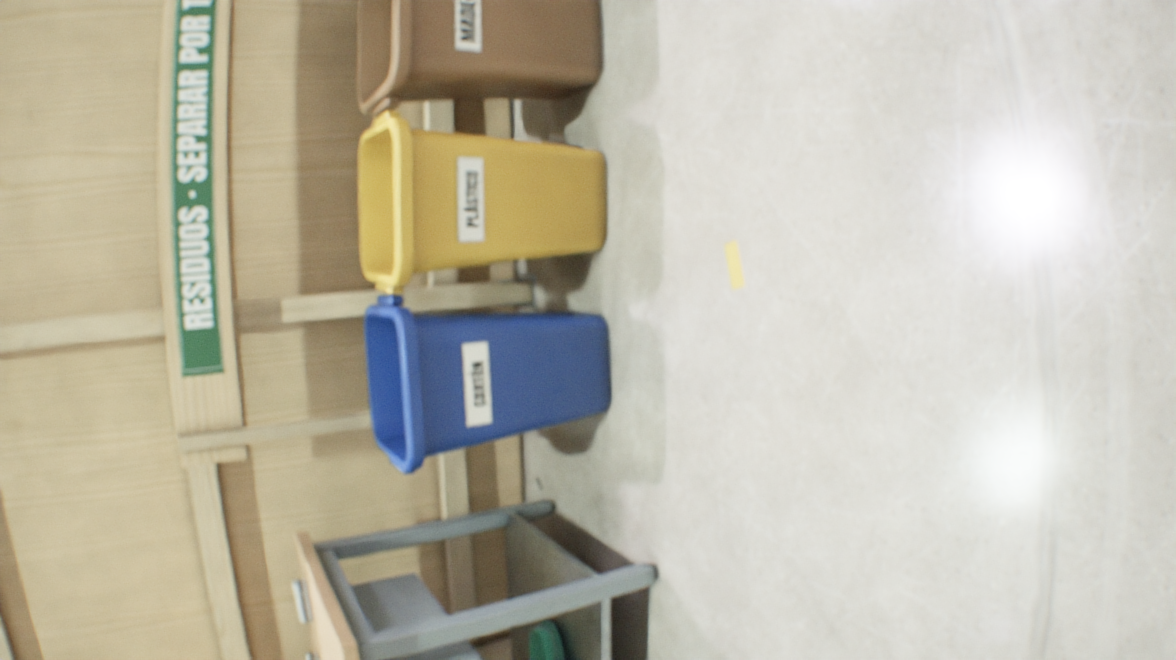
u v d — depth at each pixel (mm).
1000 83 898
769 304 1418
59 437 1753
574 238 1877
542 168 1791
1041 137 853
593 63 1843
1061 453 872
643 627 1949
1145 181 716
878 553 1202
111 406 1833
